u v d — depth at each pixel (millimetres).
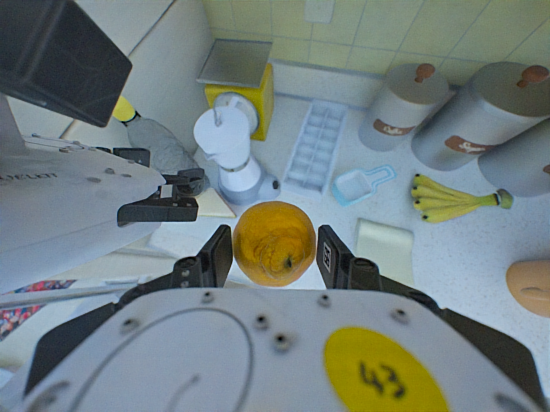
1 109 76
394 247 426
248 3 458
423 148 492
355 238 449
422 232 453
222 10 489
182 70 458
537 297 315
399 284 79
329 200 498
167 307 53
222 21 512
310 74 549
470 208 426
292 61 548
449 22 382
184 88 480
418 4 373
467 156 437
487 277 411
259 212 131
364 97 561
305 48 508
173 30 405
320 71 532
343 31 449
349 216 479
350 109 602
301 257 109
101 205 94
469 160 453
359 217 477
